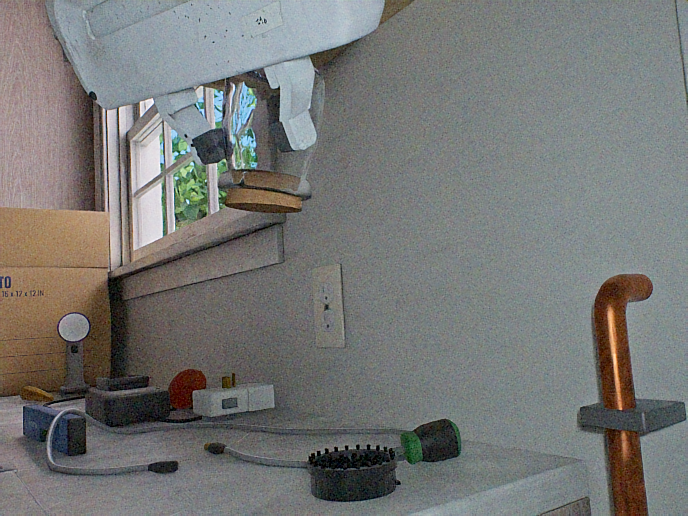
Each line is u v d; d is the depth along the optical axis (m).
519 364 0.565
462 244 0.626
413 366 0.687
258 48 0.285
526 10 0.561
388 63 0.727
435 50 0.660
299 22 0.266
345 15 0.254
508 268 0.576
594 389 0.502
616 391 0.427
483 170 0.603
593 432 0.502
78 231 1.577
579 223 0.514
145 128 1.737
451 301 0.638
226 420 0.847
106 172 1.838
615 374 0.428
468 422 0.617
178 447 0.673
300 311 0.894
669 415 0.425
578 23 0.516
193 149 0.359
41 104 1.894
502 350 0.581
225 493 0.472
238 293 1.071
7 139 1.827
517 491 0.450
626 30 0.481
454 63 0.637
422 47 0.678
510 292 0.574
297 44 0.273
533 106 0.554
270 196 0.336
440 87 0.654
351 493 0.429
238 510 0.426
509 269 0.575
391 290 0.720
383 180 0.734
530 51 0.557
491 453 0.547
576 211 0.516
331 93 0.829
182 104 0.353
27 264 1.512
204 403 0.841
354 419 0.780
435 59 0.660
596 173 0.501
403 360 0.701
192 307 1.254
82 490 0.511
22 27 1.890
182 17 0.300
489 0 0.598
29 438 0.804
